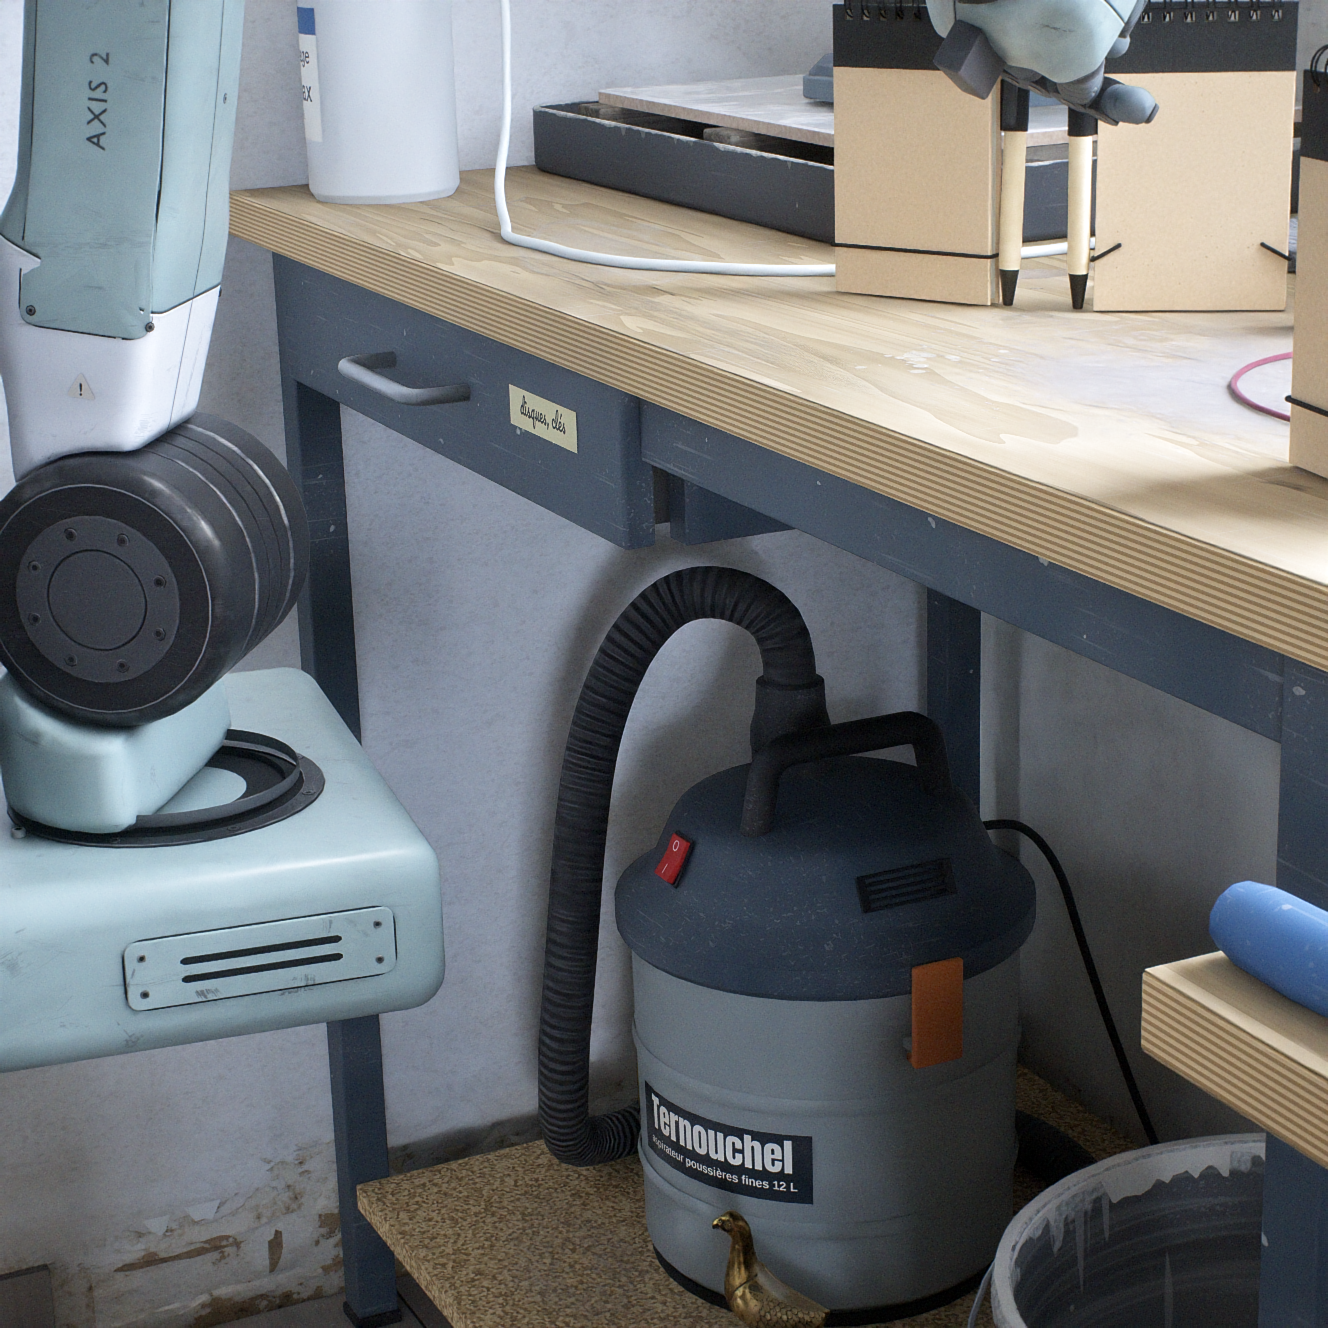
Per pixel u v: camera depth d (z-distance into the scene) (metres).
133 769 1.167
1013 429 1.106
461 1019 2.158
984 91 1.172
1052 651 2.186
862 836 1.802
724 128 1.730
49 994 1.124
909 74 1.364
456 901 2.130
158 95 1.095
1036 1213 1.373
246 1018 1.155
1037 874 2.259
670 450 1.370
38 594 1.147
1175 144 1.318
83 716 1.163
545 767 2.134
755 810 1.806
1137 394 1.159
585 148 1.860
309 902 1.149
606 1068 2.229
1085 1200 1.408
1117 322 1.324
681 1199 1.874
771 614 1.868
